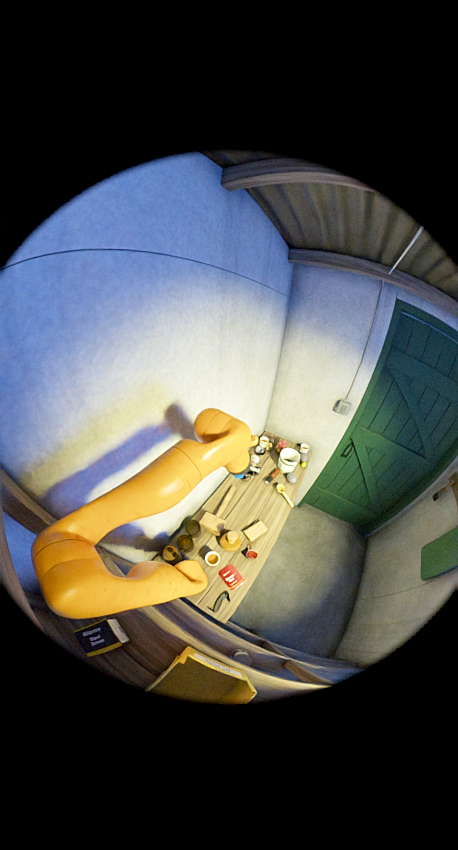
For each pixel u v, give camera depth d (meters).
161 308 0.293
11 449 0.139
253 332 0.656
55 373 0.180
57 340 0.162
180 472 0.211
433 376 0.586
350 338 0.779
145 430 0.397
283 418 1.317
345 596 0.932
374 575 0.900
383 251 0.321
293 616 0.868
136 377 0.320
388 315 0.586
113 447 0.329
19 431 0.148
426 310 0.430
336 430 1.106
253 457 1.156
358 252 0.408
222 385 0.624
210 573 0.618
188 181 0.131
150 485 0.189
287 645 0.660
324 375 0.980
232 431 0.264
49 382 0.175
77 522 0.143
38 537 0.102
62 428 0.217
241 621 0.858
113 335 0.240
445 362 0.507
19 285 0.072
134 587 0.152
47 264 0.089
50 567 0.081
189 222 0.213
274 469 1.137
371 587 0.826
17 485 0.144
